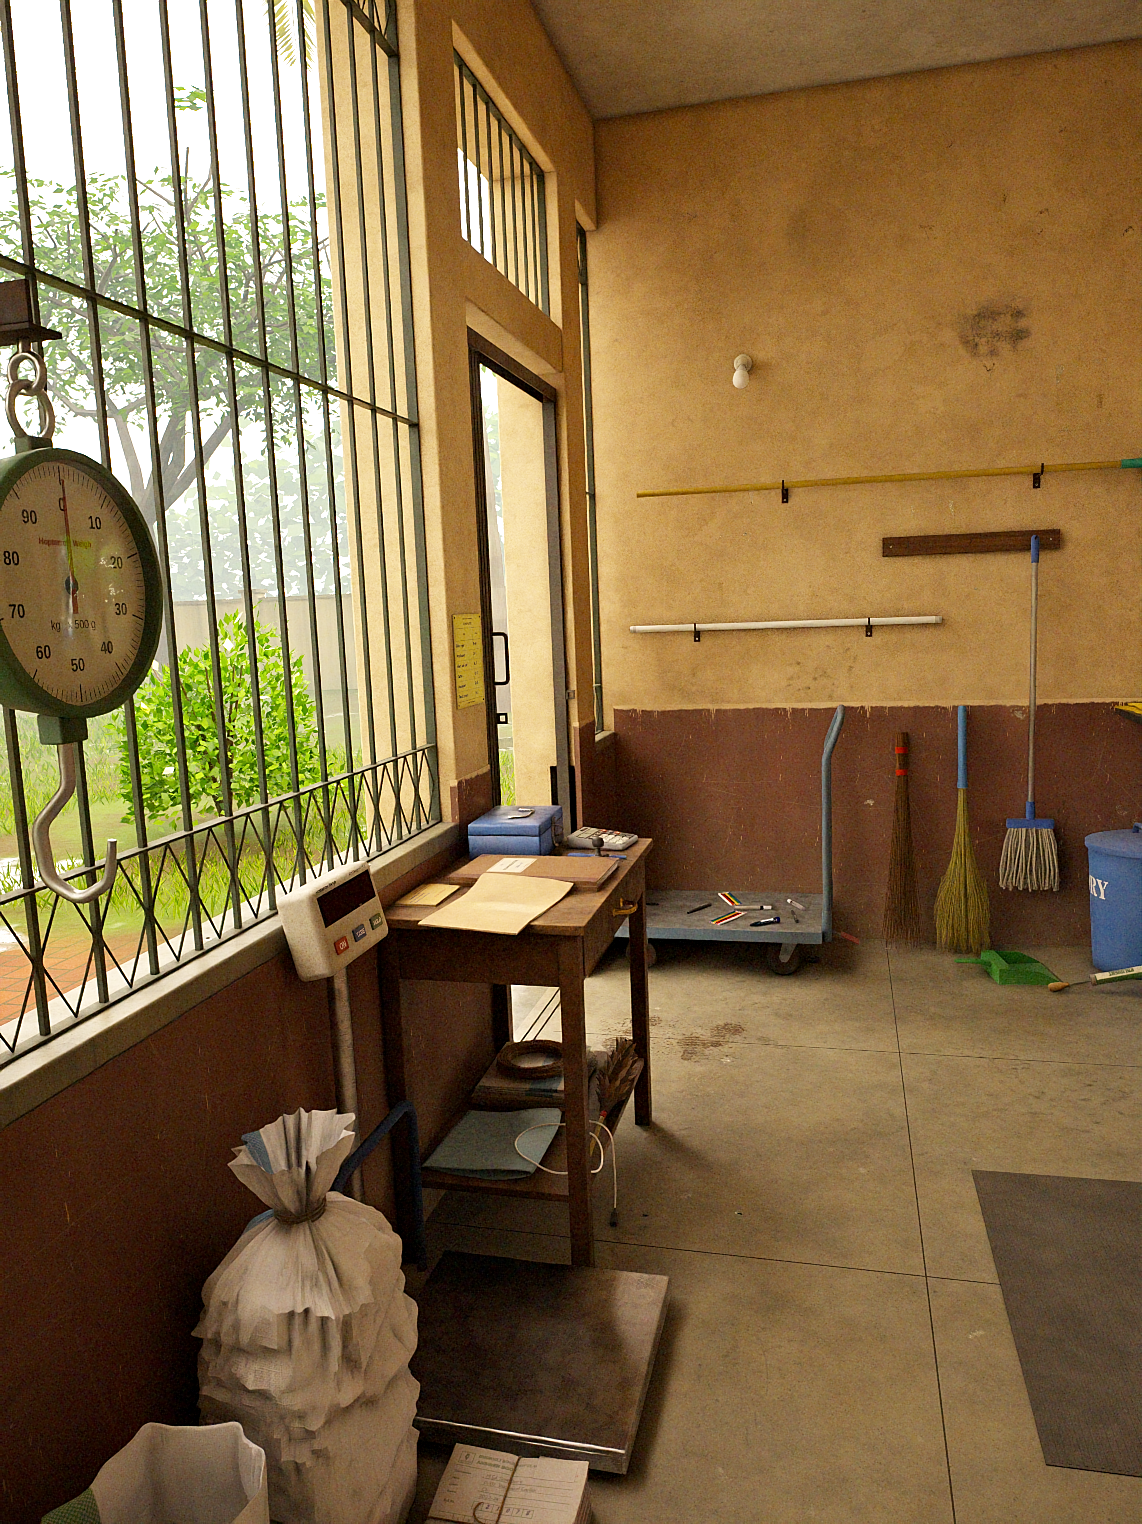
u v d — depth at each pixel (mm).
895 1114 2815
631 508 4254
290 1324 1382
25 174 1309
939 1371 1874
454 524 2606
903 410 3955
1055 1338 1940
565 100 3664
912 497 3990
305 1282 1413
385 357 2507
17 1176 1219
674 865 4421
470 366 2854
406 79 2402
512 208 3280
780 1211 2390
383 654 2616
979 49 3643
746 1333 1994
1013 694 4002
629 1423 1700
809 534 4101
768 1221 2353
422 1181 2226
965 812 4021
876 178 3864
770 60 3670
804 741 4218
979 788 4080
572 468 3743
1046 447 3854
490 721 3007
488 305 2890
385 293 2364
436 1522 1511
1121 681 3904
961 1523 1563
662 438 4185
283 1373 1364
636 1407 1736
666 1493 1639
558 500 3703
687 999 3694
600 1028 3471
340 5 2414
